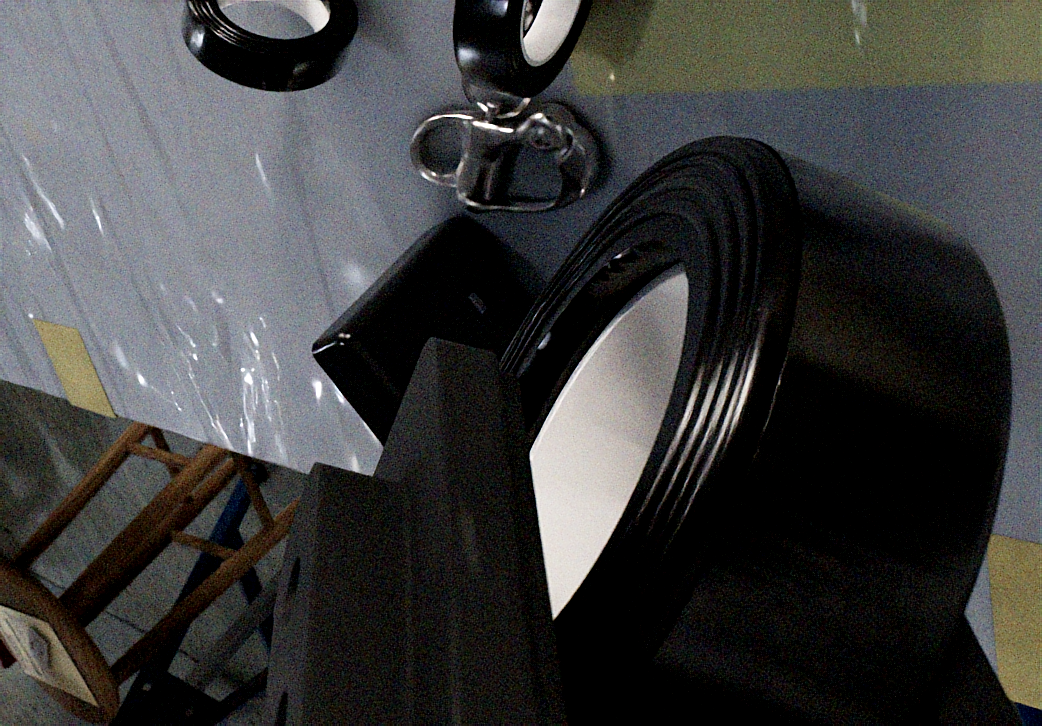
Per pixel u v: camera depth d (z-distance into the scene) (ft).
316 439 1.810
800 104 0.992
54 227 2.069
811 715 0.207
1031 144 0.881
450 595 0.218
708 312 0.247
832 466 0.210
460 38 0.973
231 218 1.670
